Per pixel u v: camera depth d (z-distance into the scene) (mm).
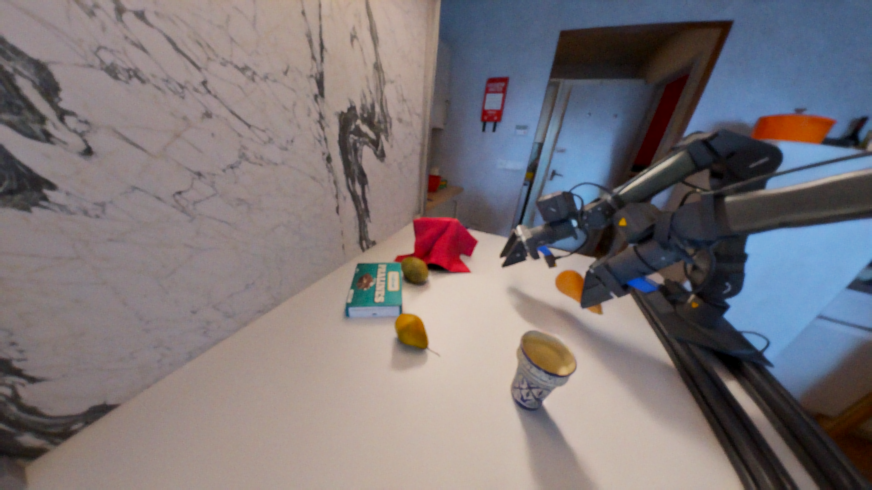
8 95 181
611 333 507
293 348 427
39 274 223
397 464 280
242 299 449
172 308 347
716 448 300
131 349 310
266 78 389
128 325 302
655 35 1929
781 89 1057
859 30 846
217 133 347
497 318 536
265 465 268
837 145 868
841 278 825
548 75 1548
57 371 248
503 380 393
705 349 471
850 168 721
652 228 378
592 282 457
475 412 342
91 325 269
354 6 511
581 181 2649
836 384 962
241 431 298
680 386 390
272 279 501
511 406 353
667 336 468
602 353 454
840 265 815
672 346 455
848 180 182
